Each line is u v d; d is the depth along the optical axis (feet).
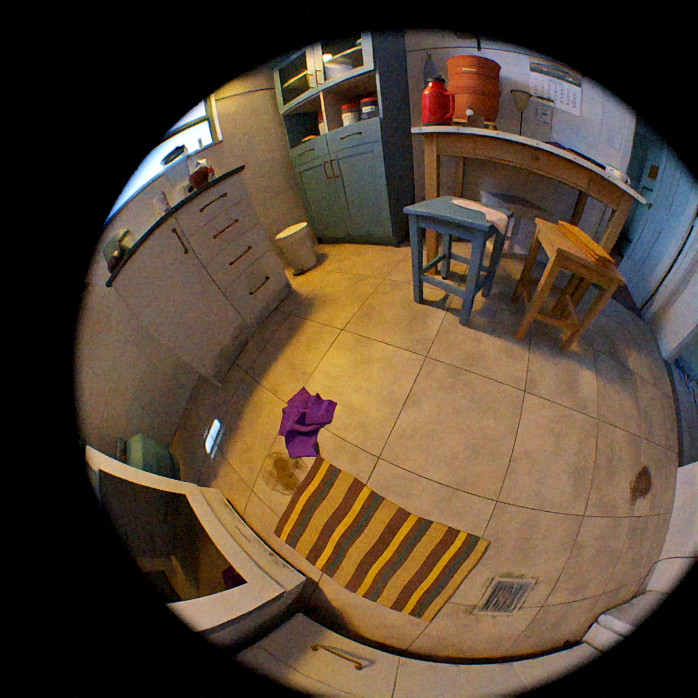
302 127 1.502
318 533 1.423
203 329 1.756
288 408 2.138
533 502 1.505
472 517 1.516
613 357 2.291
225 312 2.069
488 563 1.225
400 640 0.660
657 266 1.853
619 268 3.977
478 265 1.773
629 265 3.294
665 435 1.375
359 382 2.301
